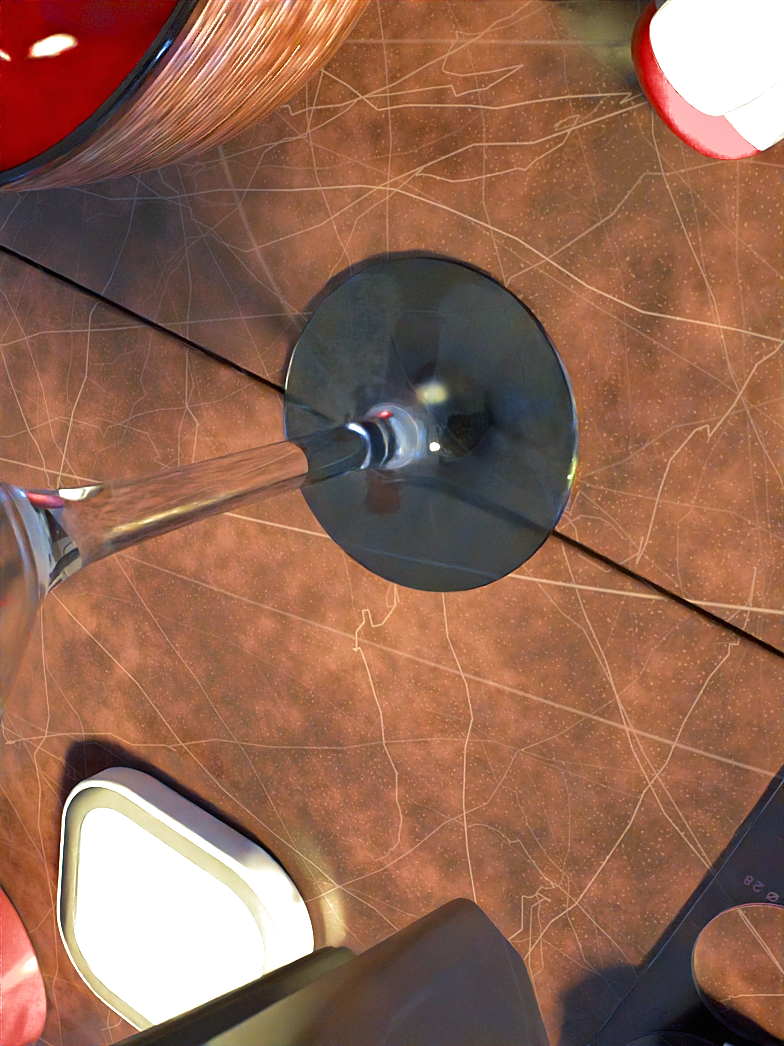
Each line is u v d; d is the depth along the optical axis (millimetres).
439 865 211
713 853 177
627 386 168
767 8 124
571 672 185
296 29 133
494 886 204
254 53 131
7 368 251
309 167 192
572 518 179
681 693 174
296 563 214
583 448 175
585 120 162
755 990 178
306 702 221
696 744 175
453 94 173
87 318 232
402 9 174
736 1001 180
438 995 81
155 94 127
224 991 242
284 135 193
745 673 167
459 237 179
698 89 130
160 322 220
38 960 304
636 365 167
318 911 233
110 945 263
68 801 258
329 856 227
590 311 169
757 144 135
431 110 176
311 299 198
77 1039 303
